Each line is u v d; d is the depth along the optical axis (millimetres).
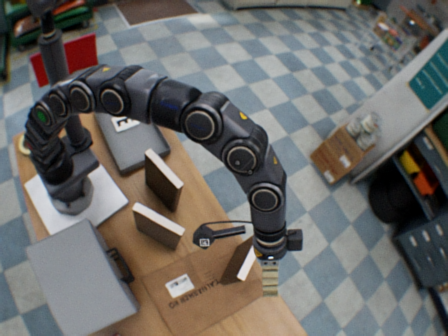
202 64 2398
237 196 1858
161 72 2235
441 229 1508
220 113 275
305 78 2684
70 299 503
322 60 2973
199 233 359
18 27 1829
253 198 308
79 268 546
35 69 750
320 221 1920
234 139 281
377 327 1589
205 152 1960
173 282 785
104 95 285
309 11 3675
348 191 2119
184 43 2496
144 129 1015
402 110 1561
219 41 2636
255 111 2266
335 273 1747
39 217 759
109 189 859
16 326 1051
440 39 1078
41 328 1113
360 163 2081
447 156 1345
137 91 278
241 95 2317
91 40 820
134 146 972
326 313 1587
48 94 317
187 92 281
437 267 1592
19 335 1029
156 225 684
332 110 2550
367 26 4222
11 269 1217
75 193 744
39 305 1181
